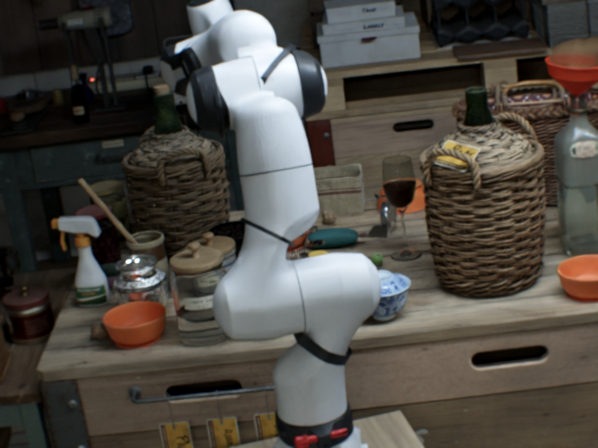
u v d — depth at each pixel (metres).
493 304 2.493
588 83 2.529
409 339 2.422
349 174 3.127
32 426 2.600
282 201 1.917
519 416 2.483
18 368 2.665
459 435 2.496
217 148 2.915
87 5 4.257
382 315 2.463
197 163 2.829
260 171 1.918
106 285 2.713
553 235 2.790
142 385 2.454
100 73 4.328
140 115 4.238
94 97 4.563
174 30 4.670
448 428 2.490
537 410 2.479
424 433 2.493
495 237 2.469
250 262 1.930
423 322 2.455
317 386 1.975
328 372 1.975
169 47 2.379
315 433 1.985
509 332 2.423
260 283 1.919
